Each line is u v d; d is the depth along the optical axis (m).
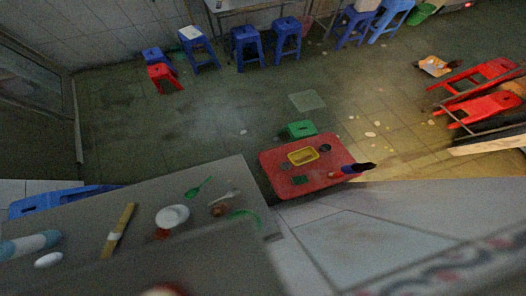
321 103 1.799
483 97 1.379
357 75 1.940
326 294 0.274
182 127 1.717
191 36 1.589
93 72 2.024
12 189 1.055
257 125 1.712
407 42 2.130
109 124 1.745
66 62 1.895
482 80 1.882
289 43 2.067
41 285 0.223
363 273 0.294
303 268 0.367
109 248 0.597
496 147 1.271
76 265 0.602
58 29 1.585
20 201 0.941
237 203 0.674
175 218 0.588
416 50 2.075
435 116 1.718
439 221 0.387
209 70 2.006
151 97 1.868
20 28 1.497
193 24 1.798
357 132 1.663
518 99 1.338
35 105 1.444
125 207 0.675
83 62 1.952
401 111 1.747
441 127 1.669
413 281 0.245
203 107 1.806
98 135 1.698
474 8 2.366
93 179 1.527
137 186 0.706
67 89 1.850
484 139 1.446
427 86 1.863
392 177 1.490
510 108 1.387
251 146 1.625
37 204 0.934
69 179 1.449
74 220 0.660
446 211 0.423
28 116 1.382
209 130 1.699
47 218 0.664
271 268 0.227
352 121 1.711
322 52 2.085
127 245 0.624
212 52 1.788
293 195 1.027
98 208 0.675
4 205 0.990
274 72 1.977
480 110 1.426
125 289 0.221
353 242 0.409
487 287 0.206
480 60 1.996
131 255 0.235
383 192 0.772
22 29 1.508
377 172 1.510
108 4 1.519
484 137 1.572
